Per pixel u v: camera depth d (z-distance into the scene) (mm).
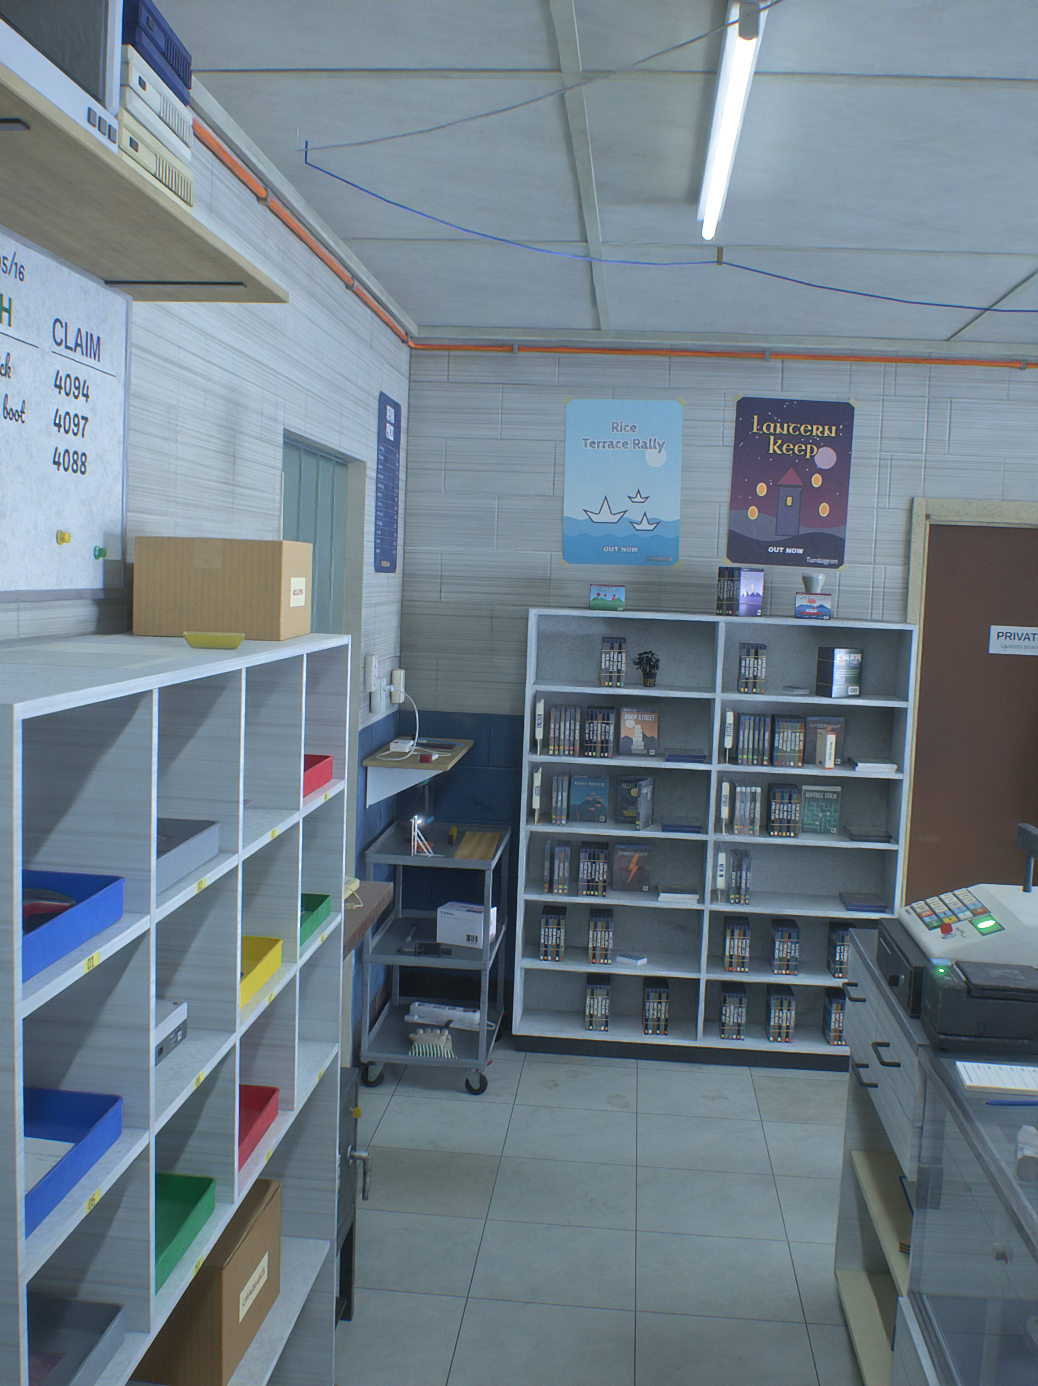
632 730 4791
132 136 1558
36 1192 1221
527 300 4318
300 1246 2469
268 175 2881
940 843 4926
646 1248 3428
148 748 1433
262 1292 2195
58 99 1324
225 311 2726
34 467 1869
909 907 2759
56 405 1929
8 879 1115
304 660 2079
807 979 4678
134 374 2256
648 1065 4745
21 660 1550
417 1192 3697
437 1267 3294
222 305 2705
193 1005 1795
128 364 2180
